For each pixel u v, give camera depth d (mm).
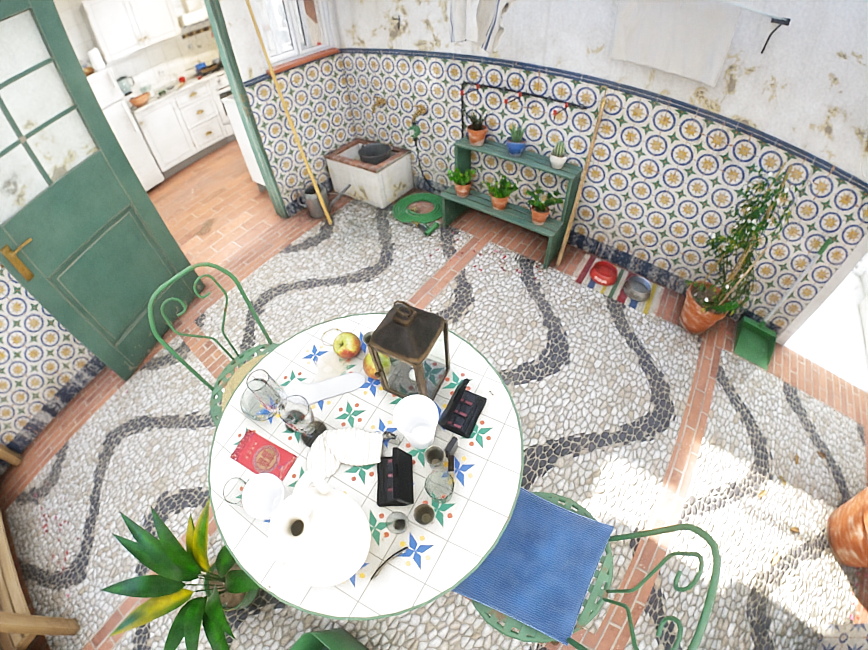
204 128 3547
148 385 1723
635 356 1780
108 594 1008
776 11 858
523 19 1517
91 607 952
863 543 837
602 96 1583
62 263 1242
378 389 911
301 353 987
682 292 2042
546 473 1429
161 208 3020
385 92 2349
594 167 1886
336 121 2599
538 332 1902
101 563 1089
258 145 2179
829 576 948
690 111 1364
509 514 706
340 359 971
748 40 1007
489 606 763
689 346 1802
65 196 1175
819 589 927
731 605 987
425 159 2599
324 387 910
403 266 2259
